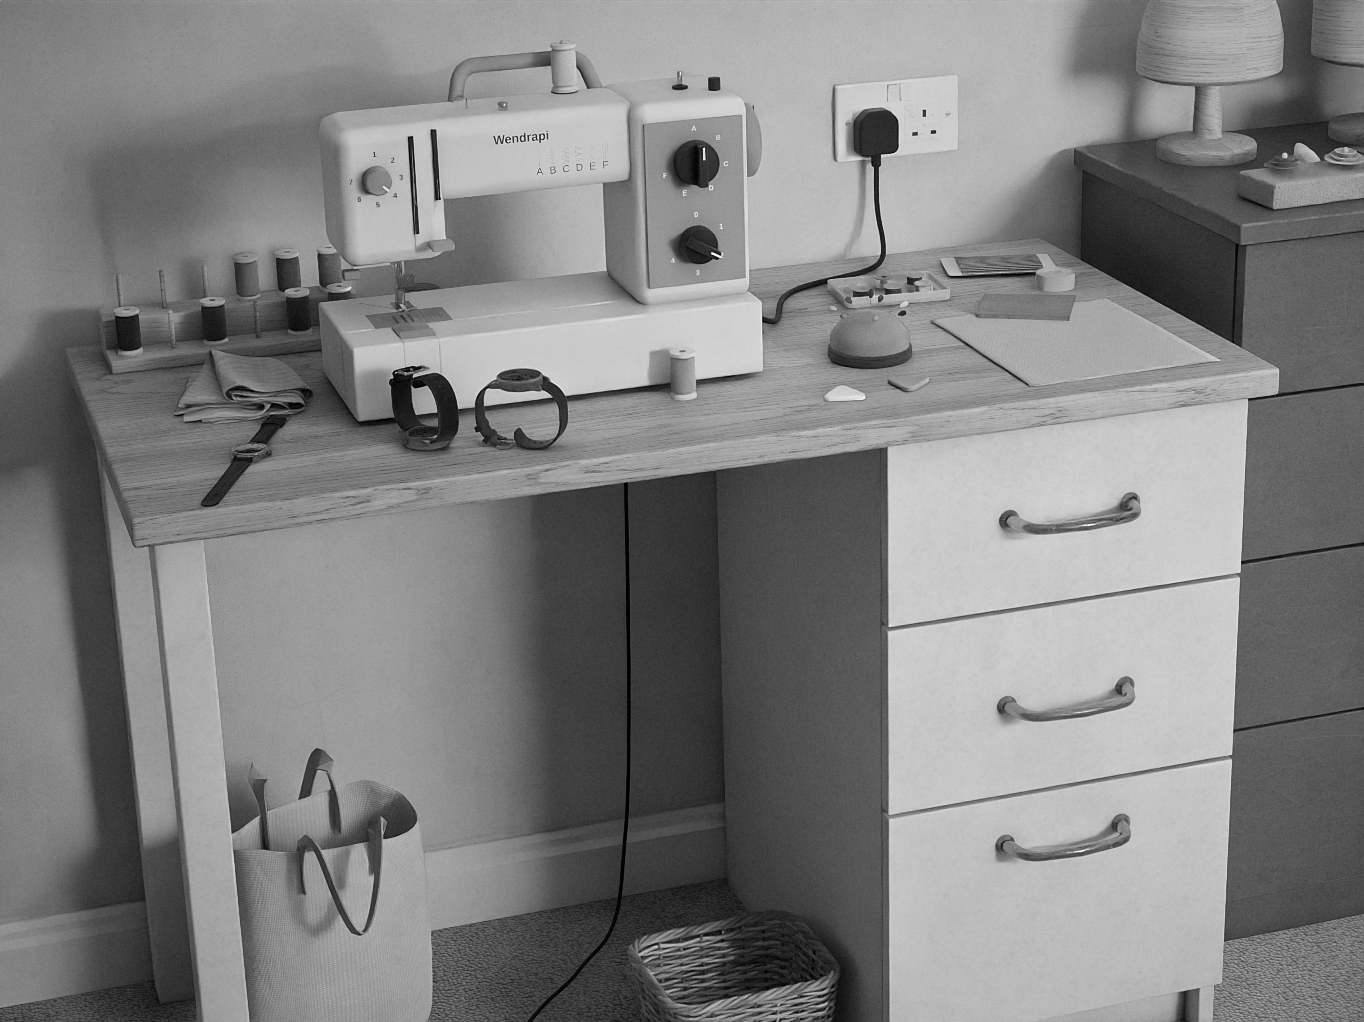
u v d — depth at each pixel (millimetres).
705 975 2934
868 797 2730
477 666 3098
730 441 2475
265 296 2811
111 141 2780
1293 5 3148
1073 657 2690
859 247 3077
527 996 3026
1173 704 2745
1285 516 2895
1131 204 3004
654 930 3158
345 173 2491
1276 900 3099
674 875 3250
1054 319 2795
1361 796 3048
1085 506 2638
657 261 2598
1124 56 3102
